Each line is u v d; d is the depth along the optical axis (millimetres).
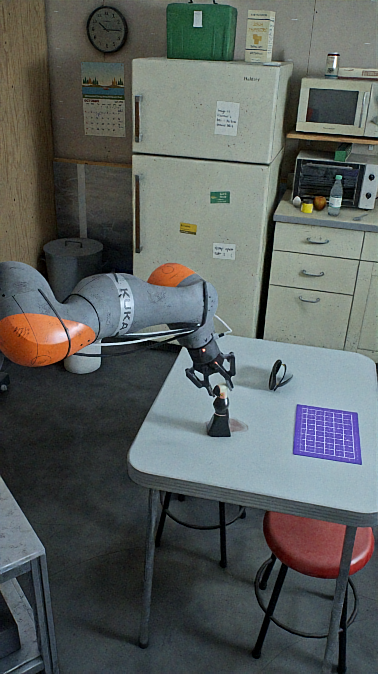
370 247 2999
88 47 3511
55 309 1103
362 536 1655
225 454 1511
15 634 1602
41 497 2388
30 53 3393
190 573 2078
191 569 2094
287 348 2044
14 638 1606
